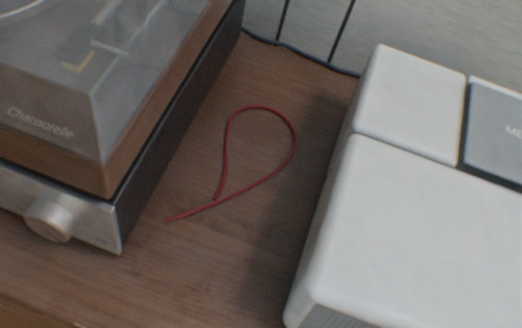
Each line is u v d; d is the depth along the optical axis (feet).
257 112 2.031
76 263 1.563
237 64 2.165
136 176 1.435
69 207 1.396
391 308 1.248
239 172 1.855
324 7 2.354
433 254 1.355
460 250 1.376
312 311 1.320
